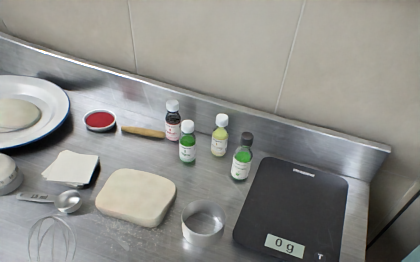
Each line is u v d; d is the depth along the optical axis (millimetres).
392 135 579
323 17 483
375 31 475
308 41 513
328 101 573
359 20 471
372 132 587
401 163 613
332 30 491
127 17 588
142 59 641
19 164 582
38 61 696
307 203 558
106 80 668
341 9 469
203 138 671
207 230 527
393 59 493
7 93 698
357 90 542
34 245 484
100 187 565
